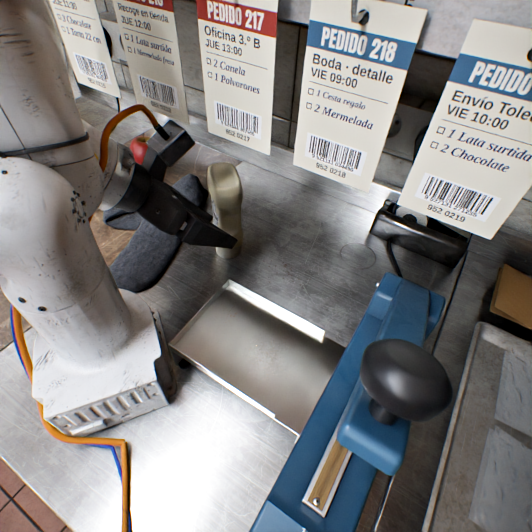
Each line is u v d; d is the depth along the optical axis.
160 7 0.304
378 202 0.628
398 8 0.214
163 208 0.389
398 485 0.359
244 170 0.721
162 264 0.532
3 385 0.410
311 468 0.315
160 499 0.343
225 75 0.312
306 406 0.359
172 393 0.407
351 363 0.384
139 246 0.555
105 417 0.362
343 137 0.288
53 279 0.254
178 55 0.326
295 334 0.414
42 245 0.233
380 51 0.234
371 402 0.189
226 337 0.408
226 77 0.313
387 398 0.164
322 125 0.292
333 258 0.567
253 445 0.379
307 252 0.574
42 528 1.028
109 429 0.383
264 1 0.254
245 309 0.435
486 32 0.199
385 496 0.353
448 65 0.458
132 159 0.362
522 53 0.196
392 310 0.309
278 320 0.426
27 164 0.229
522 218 0.528
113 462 0.362
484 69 0.210
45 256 0.238
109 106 0.877
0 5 0.216
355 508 0.297
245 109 0.324
